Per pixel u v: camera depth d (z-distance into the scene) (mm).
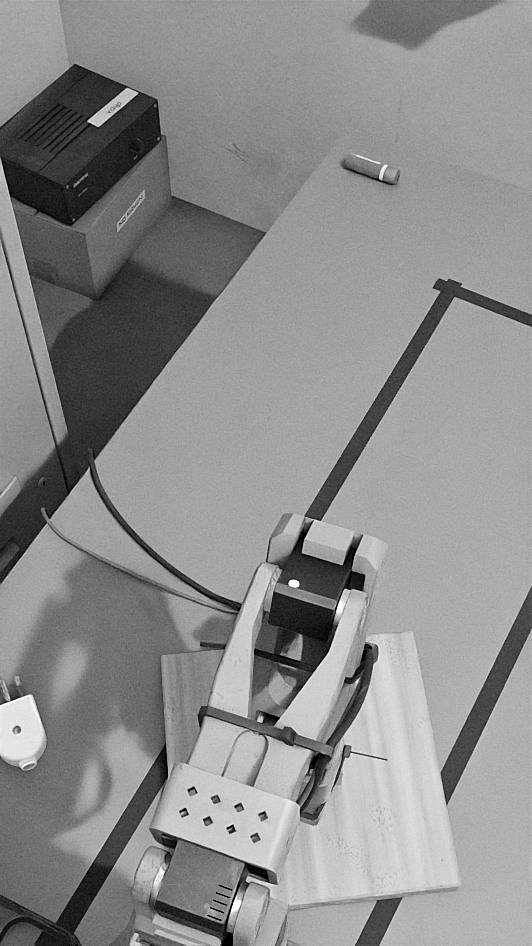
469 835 717
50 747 750
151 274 1970
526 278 977
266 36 1691
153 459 875
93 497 856
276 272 981
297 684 596
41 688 773
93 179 1803
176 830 455
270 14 1657
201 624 799
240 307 959
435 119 1651
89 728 757
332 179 1044
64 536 834
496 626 797
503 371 921
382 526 842
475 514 847
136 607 806
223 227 2032
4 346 921
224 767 473
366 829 706
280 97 1768
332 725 580
